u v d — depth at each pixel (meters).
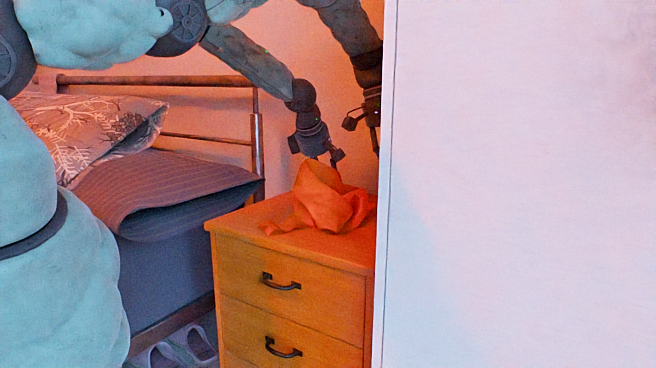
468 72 0.470
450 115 0.491
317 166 0.947
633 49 0.385
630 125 0.398
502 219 0.484
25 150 0.341
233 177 1.134
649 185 0.400
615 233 0.424
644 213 0.407
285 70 0.854
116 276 0.500
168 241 1.029
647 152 0.395
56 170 0.998
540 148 0.446
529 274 0.480
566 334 0.471
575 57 0.411
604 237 0.430
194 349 1.289
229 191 1.219
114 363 0.502
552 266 0.464
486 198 0.489
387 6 0.505
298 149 0.986
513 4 0.431
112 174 0.995
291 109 0.891
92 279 0.454
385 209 0.566
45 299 0.392
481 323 0.525
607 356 0.452
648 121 0.390
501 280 0.499
